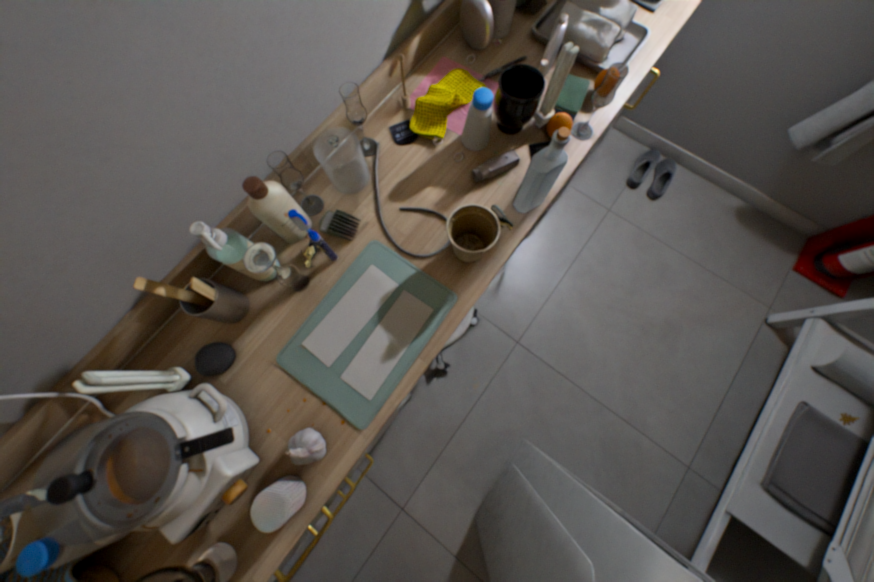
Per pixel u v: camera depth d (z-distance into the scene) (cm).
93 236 40.0
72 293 42.0
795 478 104.7
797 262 146.6
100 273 43.3
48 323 41.8
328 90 56.1
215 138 45.0
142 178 40.5
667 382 135.2
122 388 41.4
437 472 127.7
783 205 147.0
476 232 57.5
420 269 57.0
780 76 114.3
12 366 41.4
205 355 51.5
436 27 67.0
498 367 138.0
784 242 150.7
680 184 159.7
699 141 148.4
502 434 131.0
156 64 34.9
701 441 129.1
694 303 143.9
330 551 121.3
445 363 133.9
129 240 43.8
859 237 136.5
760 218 154.2
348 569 119.7
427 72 68.9
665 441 129.3
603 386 135.2
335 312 55.0
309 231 46.4
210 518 44.6
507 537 88.1
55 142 32.2
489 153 63.4
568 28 65.3
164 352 54.1
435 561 119.9
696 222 154.2
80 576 43.4
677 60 129.3
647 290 145.8
